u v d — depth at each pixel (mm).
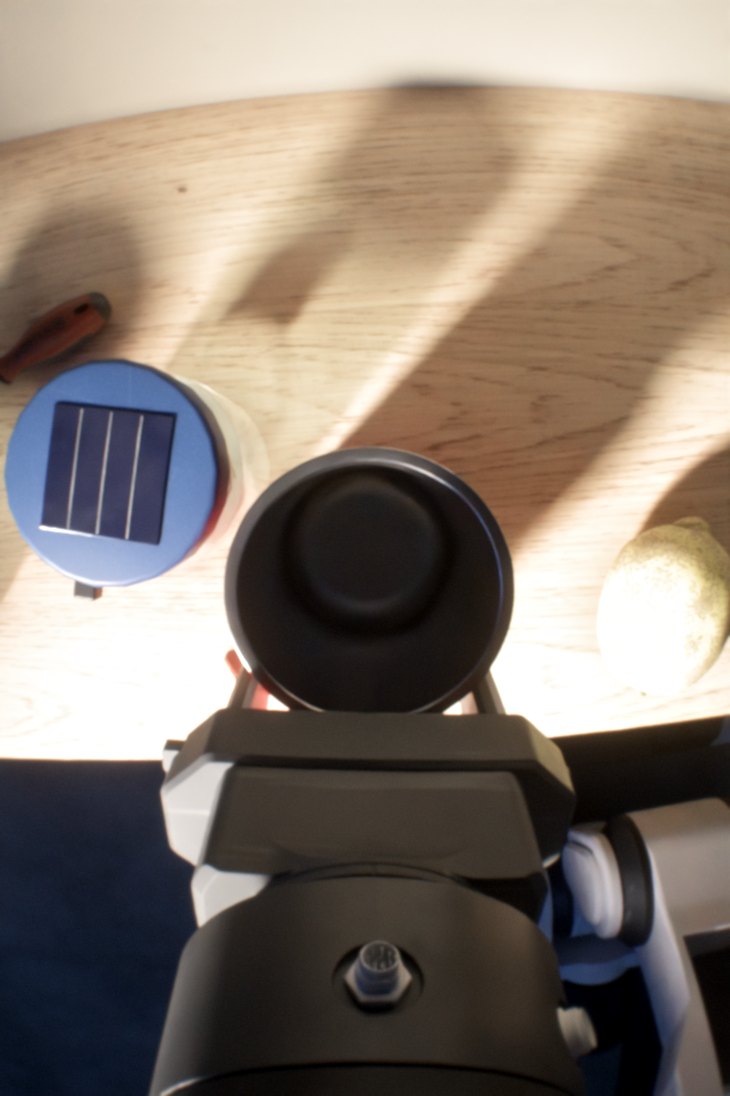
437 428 392
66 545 262
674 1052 477
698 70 332
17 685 410
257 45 316
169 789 193
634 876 606
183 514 261
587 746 1034
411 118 374
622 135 373
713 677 404
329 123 375
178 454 259
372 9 289
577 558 398
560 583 399
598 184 376
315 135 376
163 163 379
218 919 133
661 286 382
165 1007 1303
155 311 387
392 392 390
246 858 157
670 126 371
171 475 259
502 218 380
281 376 390
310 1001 105
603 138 373
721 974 547
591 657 403
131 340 389
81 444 257
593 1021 909
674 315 383
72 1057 1327
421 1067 93
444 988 107
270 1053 96
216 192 380
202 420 258
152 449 257
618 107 371
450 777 186
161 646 406
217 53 319
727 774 1236
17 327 389
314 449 394
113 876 1272
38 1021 1318
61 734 412
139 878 1271
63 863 1271
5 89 317
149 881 1271
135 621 405
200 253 384
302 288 385
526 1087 93
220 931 129
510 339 387
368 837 165
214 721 204
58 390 257
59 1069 1333
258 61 332
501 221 380
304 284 385
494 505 396
